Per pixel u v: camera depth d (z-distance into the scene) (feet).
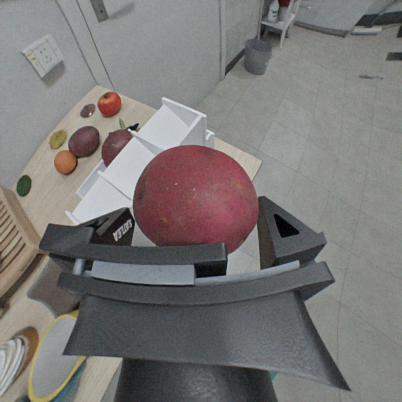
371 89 4.703
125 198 0.829
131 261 0.219
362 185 3.346
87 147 1.482
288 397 2.113
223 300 0.164
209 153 0.401
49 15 1.191
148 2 1.929
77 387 0.834
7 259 1.049
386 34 6.017
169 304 0.169
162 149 0.784
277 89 4.912
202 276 0.239
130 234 0.407
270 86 4.983
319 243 0.259
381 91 4.615
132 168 0.853
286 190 3.635
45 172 1.604
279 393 2.127
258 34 5.926
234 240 0.321
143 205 0.380
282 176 3.780
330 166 3.706
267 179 3.795
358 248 2.787
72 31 1.409
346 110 4.395
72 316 0.768
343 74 5.166
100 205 0.783
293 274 0.167
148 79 2.880
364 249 2.766
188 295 0.176
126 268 0.219
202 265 0.217
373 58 5.430
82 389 0.841
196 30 3.123
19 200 1.494
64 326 0.845
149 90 3.041
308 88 4.884
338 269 2.680
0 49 1.070
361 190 3.298
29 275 1.131
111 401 2.259
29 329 0.987
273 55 5.735
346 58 5.603
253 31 5.463
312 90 4.839
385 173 3.395
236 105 4.744
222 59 4.555
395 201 3.097
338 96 4.677
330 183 3.527
